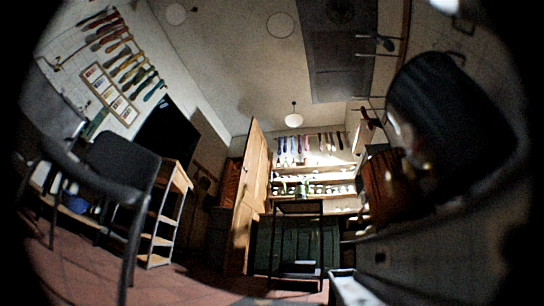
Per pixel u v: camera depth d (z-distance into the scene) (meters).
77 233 0.472
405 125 0.332
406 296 0.202
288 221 1.895
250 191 2.098
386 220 0.591
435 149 0.246
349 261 1.492
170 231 1.823
